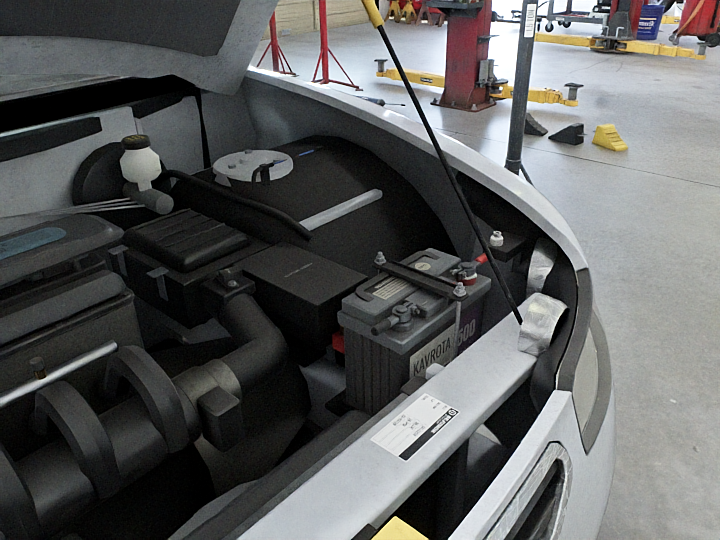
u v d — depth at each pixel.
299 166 1.312
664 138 3.890
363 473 0.678
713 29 6.736
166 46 1.240
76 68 1.171
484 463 0.983
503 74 5.737
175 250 1.107
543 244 1.026
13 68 1.079
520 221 1.101
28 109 1.074
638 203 2.984
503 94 4.754
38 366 0.684
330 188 1.274
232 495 0.728
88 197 1.307
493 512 0.606
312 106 1.531
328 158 1.359
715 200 2.995
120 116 1.364
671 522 1.382
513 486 0.634
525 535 0.667
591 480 0.780
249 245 1.172
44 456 0.703
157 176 1.294
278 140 1.738
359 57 6.705
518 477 0.644
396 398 0.824
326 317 0.991
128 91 1.243
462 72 4.577
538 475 0.669
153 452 0.762
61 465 0.697
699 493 1.451
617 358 1.914
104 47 1.160
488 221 1.157
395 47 7.239
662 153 3.634
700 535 1.351
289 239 1.176
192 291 1.077
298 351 1.113
